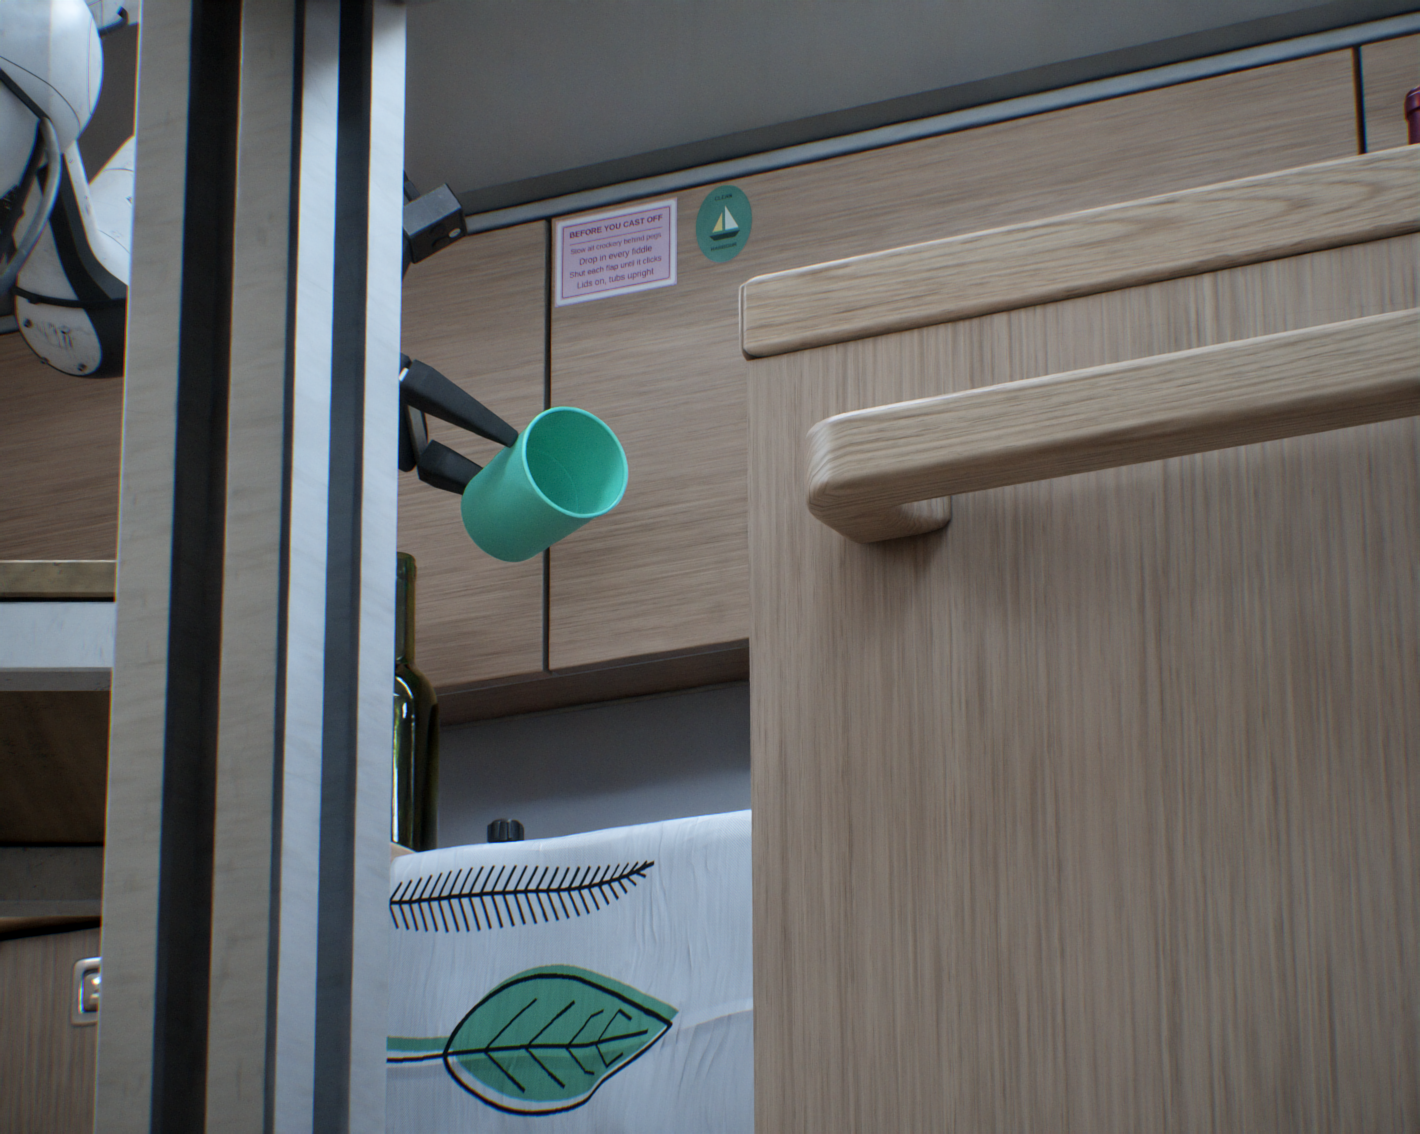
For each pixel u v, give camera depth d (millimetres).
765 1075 1452
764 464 1523
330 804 844
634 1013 2170
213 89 886
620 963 2188
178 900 827
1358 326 1358
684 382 2836
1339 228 1439
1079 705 1436
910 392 1503
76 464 3064
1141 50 2757
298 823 822
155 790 832
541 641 2830
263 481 841
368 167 888
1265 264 1451
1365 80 2660
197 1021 823
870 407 1509
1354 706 1389
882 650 1478
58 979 2384
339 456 868
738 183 2862
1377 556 1400
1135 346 1466
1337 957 1366
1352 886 1371
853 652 1484
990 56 2776
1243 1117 1366
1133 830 1413
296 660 830
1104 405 1393
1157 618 1432
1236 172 2684
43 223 1843
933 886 1442
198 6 887
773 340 1533
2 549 3073
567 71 2844
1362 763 1382
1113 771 1423
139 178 880
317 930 836
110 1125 814
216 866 819
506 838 2357
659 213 2885
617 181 2957
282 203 859
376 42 899
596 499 2619
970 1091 1414
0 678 1693
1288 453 1427
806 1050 1447
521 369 2902
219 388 866
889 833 1456
